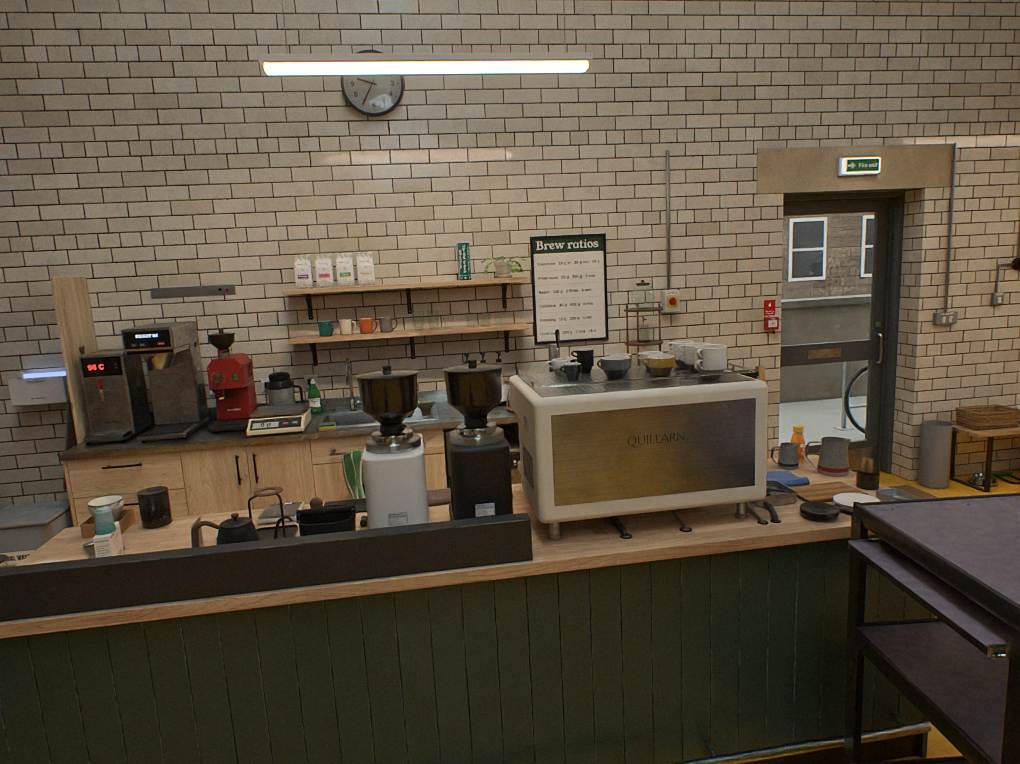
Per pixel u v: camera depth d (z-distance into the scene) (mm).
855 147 4705
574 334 4607
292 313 4307
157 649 1893
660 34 4376
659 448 2097
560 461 2054
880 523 1825
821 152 4673
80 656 1863
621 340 4677
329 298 4327
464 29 4187
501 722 2102
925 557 1639
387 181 4264
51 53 3865
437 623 2011
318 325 4185
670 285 4641
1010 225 4997
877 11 4574
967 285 5024
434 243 4372
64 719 1885
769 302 4800
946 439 4948
